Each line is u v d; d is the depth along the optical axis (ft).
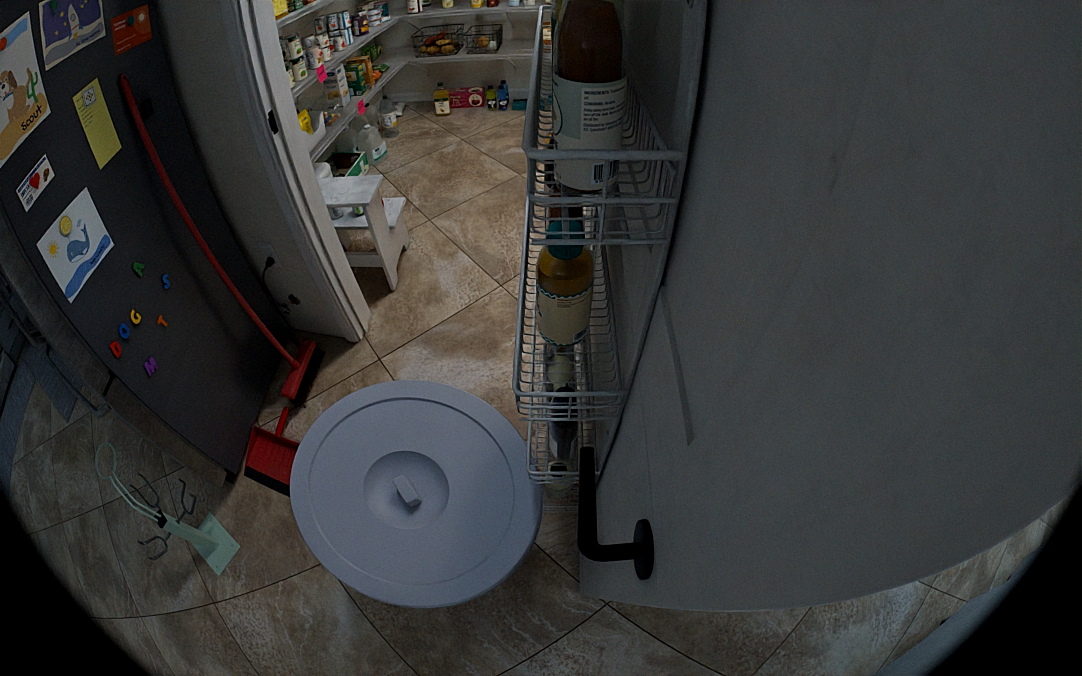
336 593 2.406
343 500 2.045
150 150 2.462
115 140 2.085
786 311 0.423
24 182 1.014
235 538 2.582
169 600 1.297
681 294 0.904
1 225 0.739
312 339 5.121
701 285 0.773
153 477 2.763
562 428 1.935
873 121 0.265
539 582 2.777
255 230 4.077
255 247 4.254
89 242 1.800
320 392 4.465
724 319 0.646
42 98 1.114
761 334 0.505
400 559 1.759
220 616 1.552
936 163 0.191
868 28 0.261
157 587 1.351
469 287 5.954
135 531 1.890
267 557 2.529
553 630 2.313
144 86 2.366
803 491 0.304
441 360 4.971
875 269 0.267
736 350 0.584
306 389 4.342
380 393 2.734
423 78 10.976
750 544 0.373
